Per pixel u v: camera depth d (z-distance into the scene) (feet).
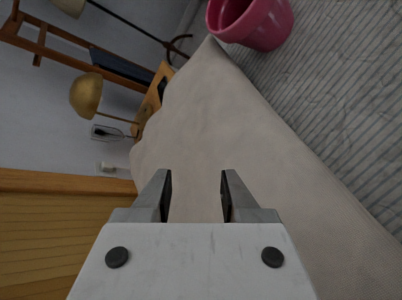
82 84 2.609
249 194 0.356
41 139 2.675
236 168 0.909
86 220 2.015
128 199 2.486
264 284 0.181
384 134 0.938
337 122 1.085
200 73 1.349
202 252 0.207
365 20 1.066
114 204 2.327
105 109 4.103
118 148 3.366
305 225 0.707
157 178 0.395
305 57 1.271
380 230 0.674
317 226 0.683
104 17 5.784
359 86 1.039
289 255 0.206
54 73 4.142
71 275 1.613
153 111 3.258
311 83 1.219
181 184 1.246
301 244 0.708
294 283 0.183
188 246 0.212
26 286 1.431
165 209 0.358
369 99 1.000
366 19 1.064
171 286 0.178
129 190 2.511
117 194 2.420
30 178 1.972
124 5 5.800
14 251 1.543
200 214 1.007
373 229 0.658
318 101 1.173
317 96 1.181
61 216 1.920
